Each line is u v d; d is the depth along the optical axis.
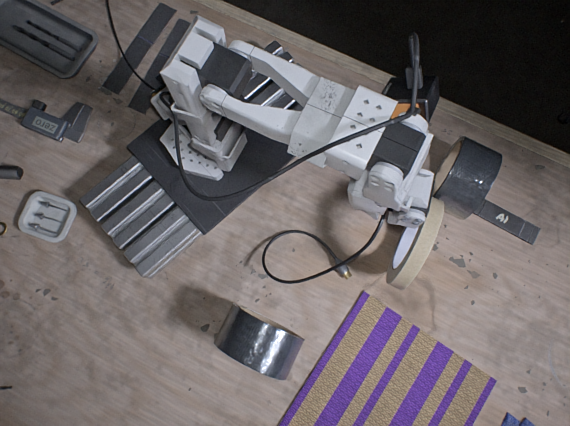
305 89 0.302
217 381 0.539
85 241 0.581
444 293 0.558
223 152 0.450
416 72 0.287
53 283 0.569
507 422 0.522
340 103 0.292
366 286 0.561
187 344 0.549
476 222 0.577
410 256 0.461
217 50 0.309
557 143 1.542
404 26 1.657
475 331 0.547
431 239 0.458
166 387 0.538
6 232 0.586
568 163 0.593
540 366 0.536
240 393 0.535
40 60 0.634
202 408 0.532
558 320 0.548
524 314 0.550
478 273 0.563
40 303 0.564
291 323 0.553
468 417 0.522
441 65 1.618
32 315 0.561
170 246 0.537
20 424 0.532
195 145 0.452
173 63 0.297
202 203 0.542
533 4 1.669
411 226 0.382
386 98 0.287
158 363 0.545
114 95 0.628
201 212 0.539
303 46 0.640
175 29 0.648
